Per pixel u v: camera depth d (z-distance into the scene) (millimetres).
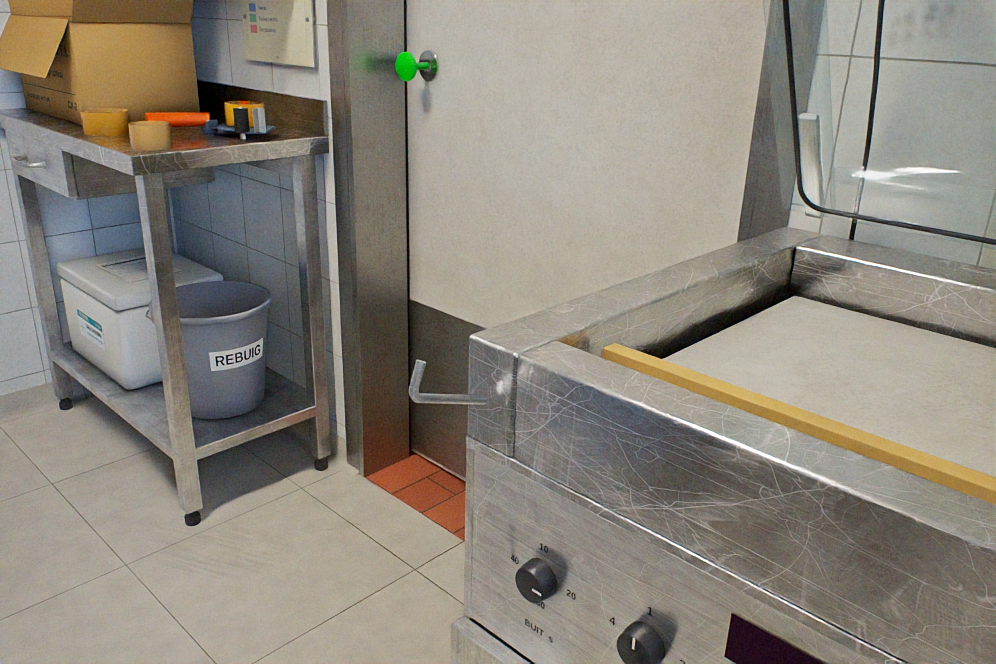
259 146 1759
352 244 1921
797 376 784
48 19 1896
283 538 1895
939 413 719
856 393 752
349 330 2019
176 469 1879
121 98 1947
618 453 616
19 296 2321
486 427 719
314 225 1935
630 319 782
